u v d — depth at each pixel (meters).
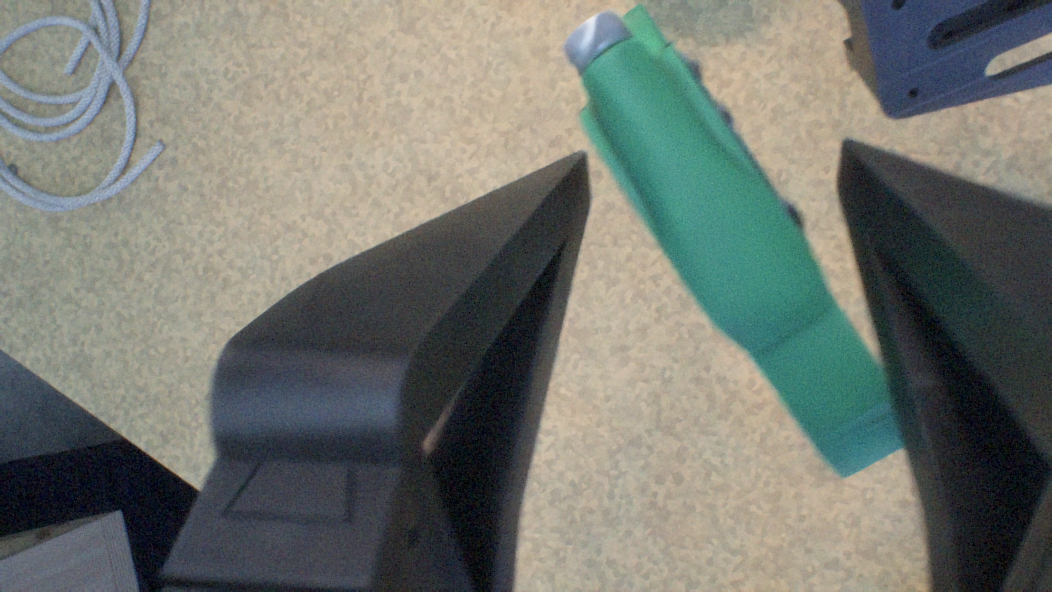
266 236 0.572
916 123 0.471
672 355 0.510
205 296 0.586
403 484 0.079
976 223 0.095
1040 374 0.072
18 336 0.625
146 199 0.593
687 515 0.513
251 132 0.570
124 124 0.594
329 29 0.553
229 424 0.081
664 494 0.516
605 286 0.518
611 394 0.521
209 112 0.577
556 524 0.534
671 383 0.511
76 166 0.605
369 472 0.079
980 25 0.199
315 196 0.562
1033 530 0.076
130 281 0.599
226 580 0.073
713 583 0.512
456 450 0.115
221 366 0.082
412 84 0.541
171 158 0.586
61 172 0.609
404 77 0.542
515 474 0.115
